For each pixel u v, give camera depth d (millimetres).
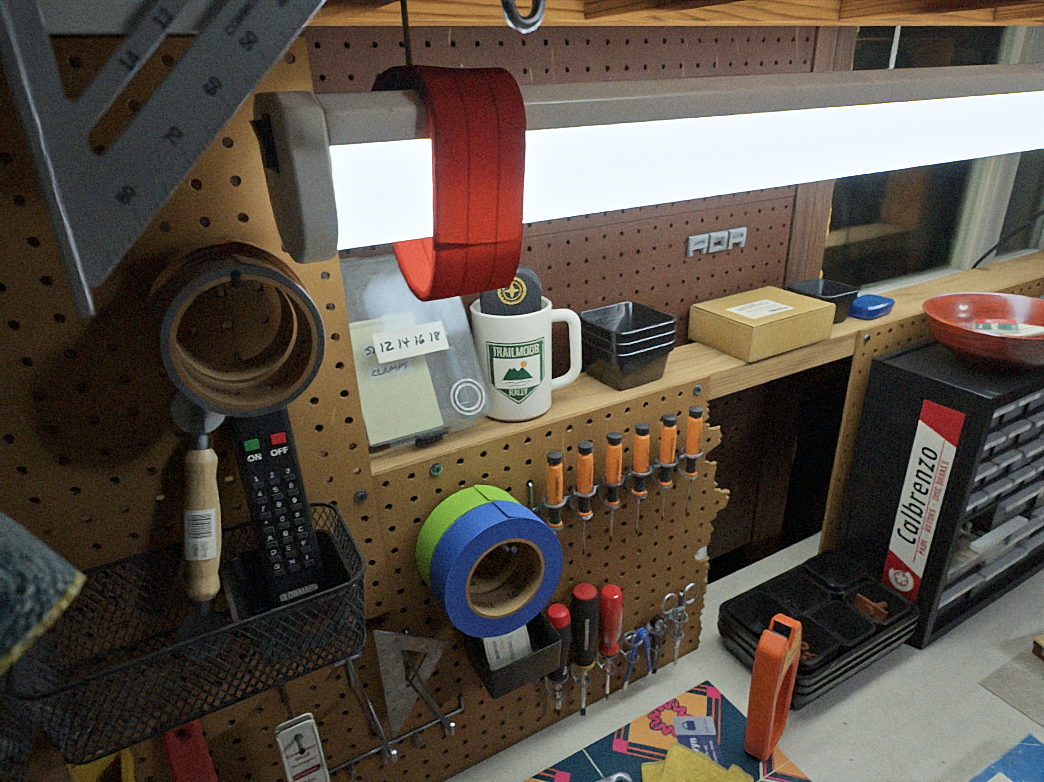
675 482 826
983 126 651
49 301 441
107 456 491
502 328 651
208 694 471
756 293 919
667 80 471
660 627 879
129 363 477
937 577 914
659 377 780
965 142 651
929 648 968
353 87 601
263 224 488
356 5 435
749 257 921
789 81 515
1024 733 839
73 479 486
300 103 353
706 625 1025
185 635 514
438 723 770
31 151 219
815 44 856
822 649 894
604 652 837
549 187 444
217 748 635
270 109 371
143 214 250
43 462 472
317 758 594
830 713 876
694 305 882
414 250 494
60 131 227
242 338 509
